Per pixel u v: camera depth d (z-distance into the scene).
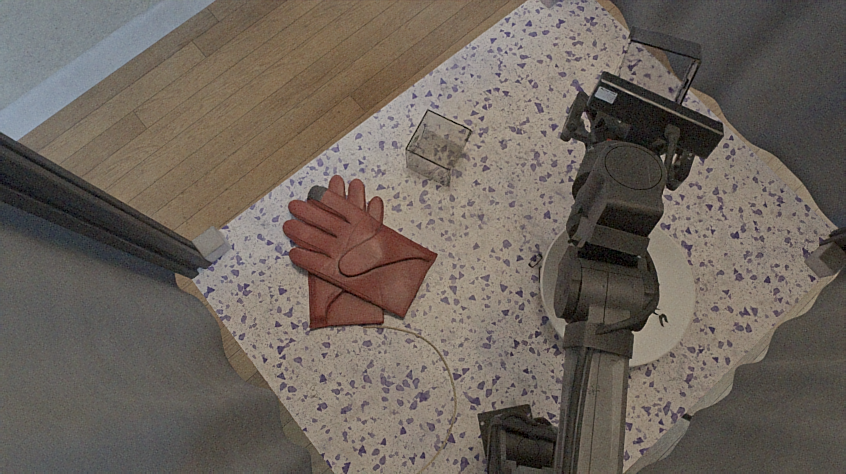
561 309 0.475
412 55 1.846
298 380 0.827
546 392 0.824
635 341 0.819
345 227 0.857
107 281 0.573
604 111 0.527
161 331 0.638
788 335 0.806
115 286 0.582
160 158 1.752
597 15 0.984
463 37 1.864
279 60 1.840
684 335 0.846
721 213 0.894
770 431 0.629
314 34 1.865
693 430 0.793
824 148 0.829
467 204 0.896
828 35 0.699
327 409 0.817
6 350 0.373
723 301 0.859
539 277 0.860
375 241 0.842
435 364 0.834
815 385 0.650
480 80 0.951
